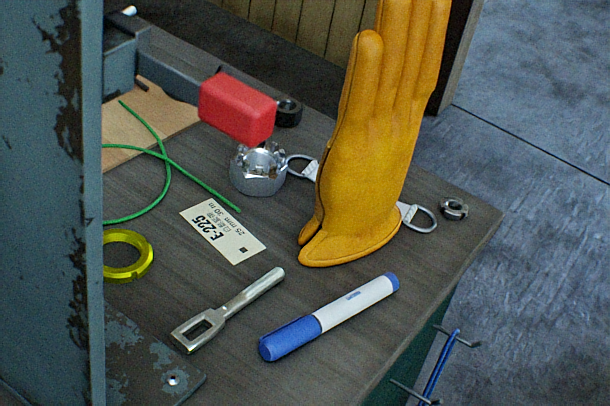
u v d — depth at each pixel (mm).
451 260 685
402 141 611
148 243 630
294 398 548
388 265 668
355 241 654
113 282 600
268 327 594
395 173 627
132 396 518
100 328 404
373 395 686
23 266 405
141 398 518
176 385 531
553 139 2376
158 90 803
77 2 278
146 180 700
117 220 650
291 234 677
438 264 679
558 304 1822
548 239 2002
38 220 371
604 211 2136
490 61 2693
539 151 2311
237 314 599
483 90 2530
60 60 301
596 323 1793
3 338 470
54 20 291
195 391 539
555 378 1645
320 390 557
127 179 697
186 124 766
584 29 3047
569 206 2126
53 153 335
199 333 579
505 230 2001
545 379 1639
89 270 369
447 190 762
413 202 739
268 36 2563
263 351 565
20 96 330
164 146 741
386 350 596
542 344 1716
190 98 314
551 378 1644
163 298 599
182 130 761
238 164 701
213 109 305
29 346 451
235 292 616
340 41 2442
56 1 285
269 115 301
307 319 583
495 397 1582
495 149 2278
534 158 2277
